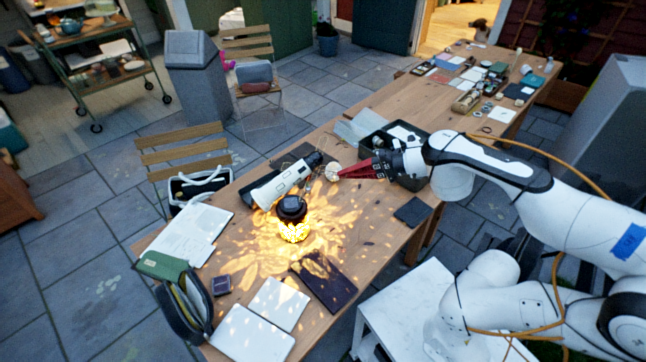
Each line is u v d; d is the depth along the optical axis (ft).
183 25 9.340
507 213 6.998
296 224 3.474
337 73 12.233
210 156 8.758
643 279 1.518
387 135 4.796
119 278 6.120
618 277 1.632
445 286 3.664
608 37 8.633
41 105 11.095
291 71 12.475
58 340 5.330
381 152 2.665
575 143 6.857
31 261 6.461
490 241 4.883
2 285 6.085
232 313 3.089
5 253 6.622
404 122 5.094
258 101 10.855
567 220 1.663
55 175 8.373
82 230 7.002
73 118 10.408
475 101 5.833
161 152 5.006
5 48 11.119
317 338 2.954
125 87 11.898
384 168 2.775
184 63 8.242
